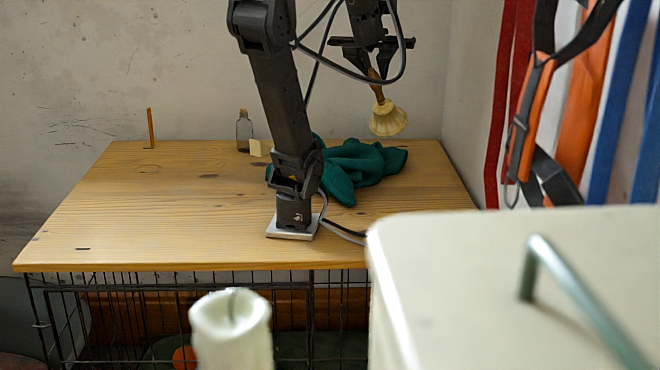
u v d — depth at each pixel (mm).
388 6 1041
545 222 315
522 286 248
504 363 216
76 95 1418
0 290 1571
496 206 867
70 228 1045
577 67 634
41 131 1451
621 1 524
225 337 325
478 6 1156
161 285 978
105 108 1434
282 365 1547
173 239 1014
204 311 344
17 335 1604
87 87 1411
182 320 1675
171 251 979
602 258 283
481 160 1151
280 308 1671
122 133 1462
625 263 278
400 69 987
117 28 1357
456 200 1160
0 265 1603
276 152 990
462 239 299
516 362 217
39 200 1527
